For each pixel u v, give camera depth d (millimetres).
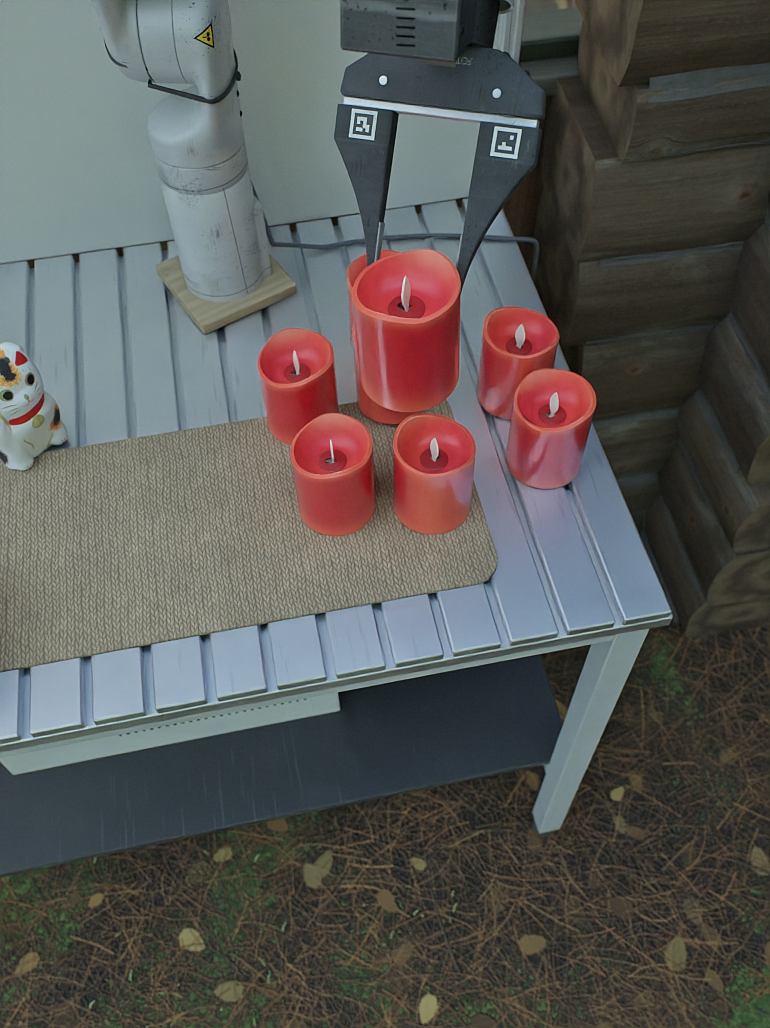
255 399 1013
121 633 854
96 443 984
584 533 921
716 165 1099
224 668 836
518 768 1268
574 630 852
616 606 871
